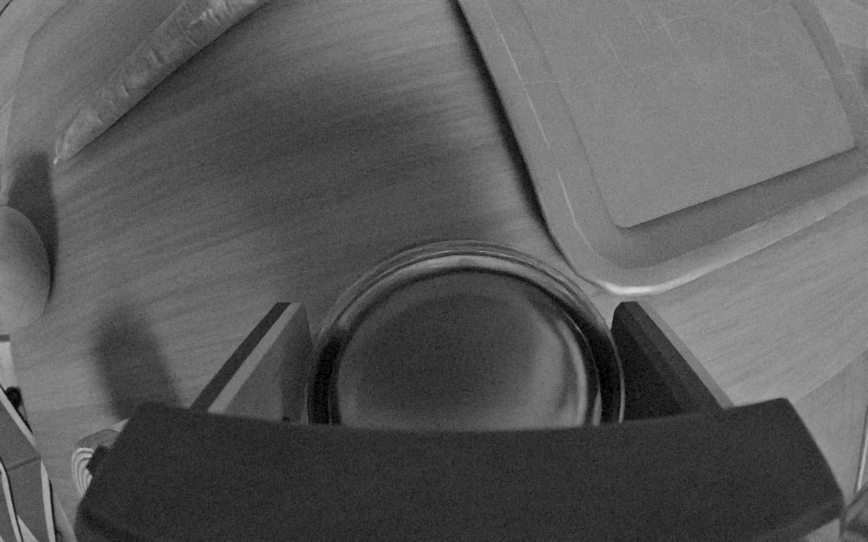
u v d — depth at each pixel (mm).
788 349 185
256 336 96
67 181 182
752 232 172
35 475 827
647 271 171
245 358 86
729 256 172
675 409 74
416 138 185
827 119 187
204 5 158
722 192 183
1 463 578
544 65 180
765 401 50
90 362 178
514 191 185
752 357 184
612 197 182
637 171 182
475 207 185
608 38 185
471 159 185
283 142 184
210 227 182
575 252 171
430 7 188
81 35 185
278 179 184
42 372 177
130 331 180
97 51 185
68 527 965
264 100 185
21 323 142
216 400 71
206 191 183
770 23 189
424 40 187
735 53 186
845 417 1029
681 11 187
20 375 176
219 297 181
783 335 185
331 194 184
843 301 187
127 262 181
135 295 180
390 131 185
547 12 185
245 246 182
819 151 186
